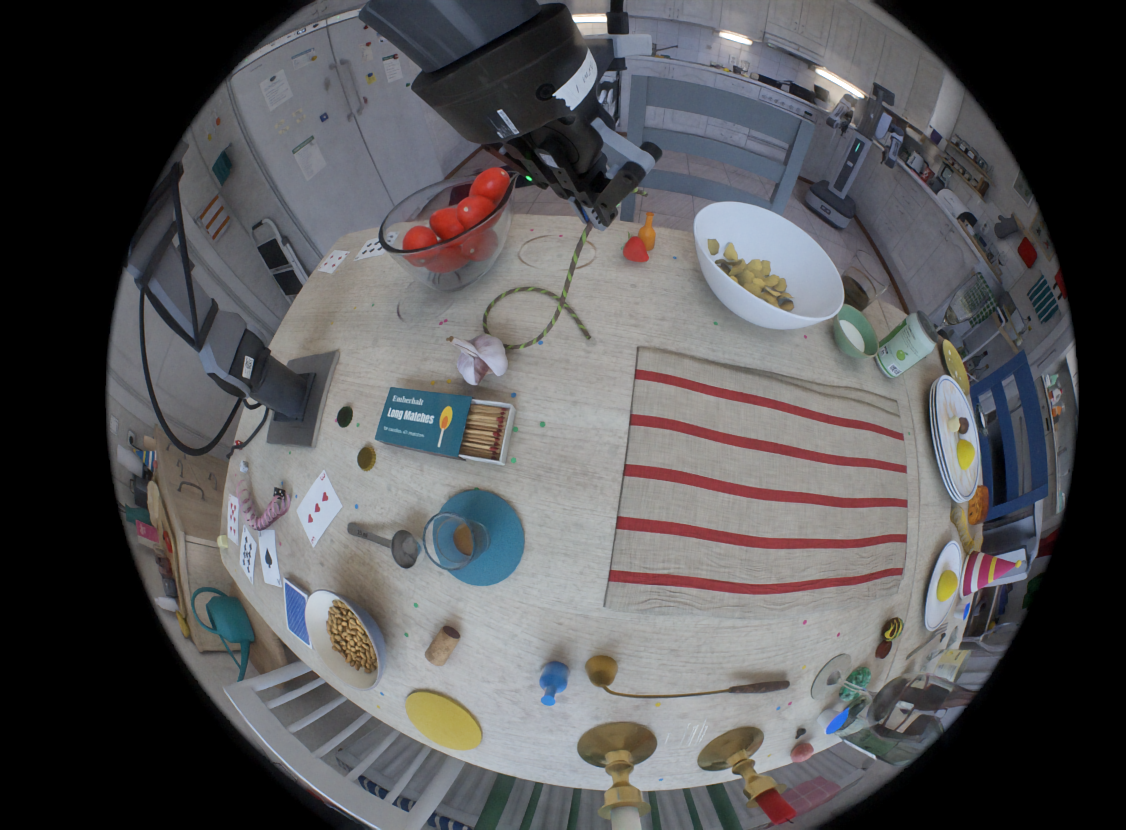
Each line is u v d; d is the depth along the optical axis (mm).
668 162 1917
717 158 510
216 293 640
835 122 1008
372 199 1174
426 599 230
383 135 994
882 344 313
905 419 295
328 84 416
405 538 251
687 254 403
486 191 306
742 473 278
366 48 414
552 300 367
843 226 1606
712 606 226
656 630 223
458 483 280
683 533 258
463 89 62
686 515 264
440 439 276
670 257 399
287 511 252
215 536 272
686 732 165
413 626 216
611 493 277
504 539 255
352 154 870
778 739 136
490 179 296
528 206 1626
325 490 268
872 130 801
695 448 290
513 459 290
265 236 780
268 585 199
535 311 360
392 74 729
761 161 467
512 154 133
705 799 179
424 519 264
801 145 382
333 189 876
